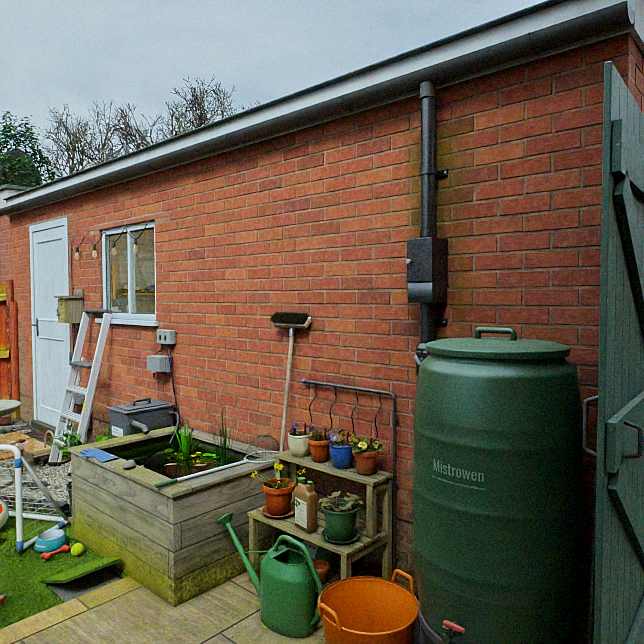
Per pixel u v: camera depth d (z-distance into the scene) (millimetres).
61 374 5228
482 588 1654
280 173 3057
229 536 2746
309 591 2292
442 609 1755
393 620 2209
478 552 1655
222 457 3120
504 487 1623
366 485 2447
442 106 2360
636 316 1818
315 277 2903
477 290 2273
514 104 2145
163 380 3958
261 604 2403
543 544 1631
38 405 5627
